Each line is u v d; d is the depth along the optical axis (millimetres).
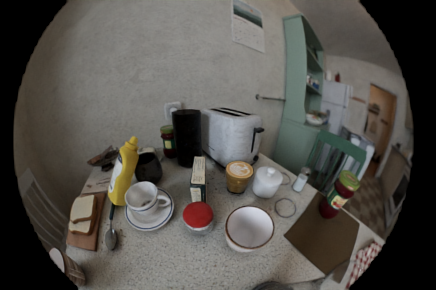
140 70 373
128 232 155
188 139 355
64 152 249
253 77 659
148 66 383
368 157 358
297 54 616
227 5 366
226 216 233
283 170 384
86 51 178
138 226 167
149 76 404
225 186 328
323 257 67
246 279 89
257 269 106
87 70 228
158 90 449
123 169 207
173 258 129
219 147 391
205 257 139
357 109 1069
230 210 249
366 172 853
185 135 348
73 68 169
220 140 378
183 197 284
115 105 372
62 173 245
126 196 189
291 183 315
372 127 1104
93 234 97
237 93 650
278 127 1010
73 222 75
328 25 466
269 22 521
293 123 849
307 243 120
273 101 838
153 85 429
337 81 829
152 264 106
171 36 363
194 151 381
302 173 259
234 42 505
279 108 913
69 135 259
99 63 252
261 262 118
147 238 158
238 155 352
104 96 328
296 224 177
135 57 335
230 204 266
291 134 895
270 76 725
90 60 216
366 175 790
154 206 196
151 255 124
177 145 373
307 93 1097
